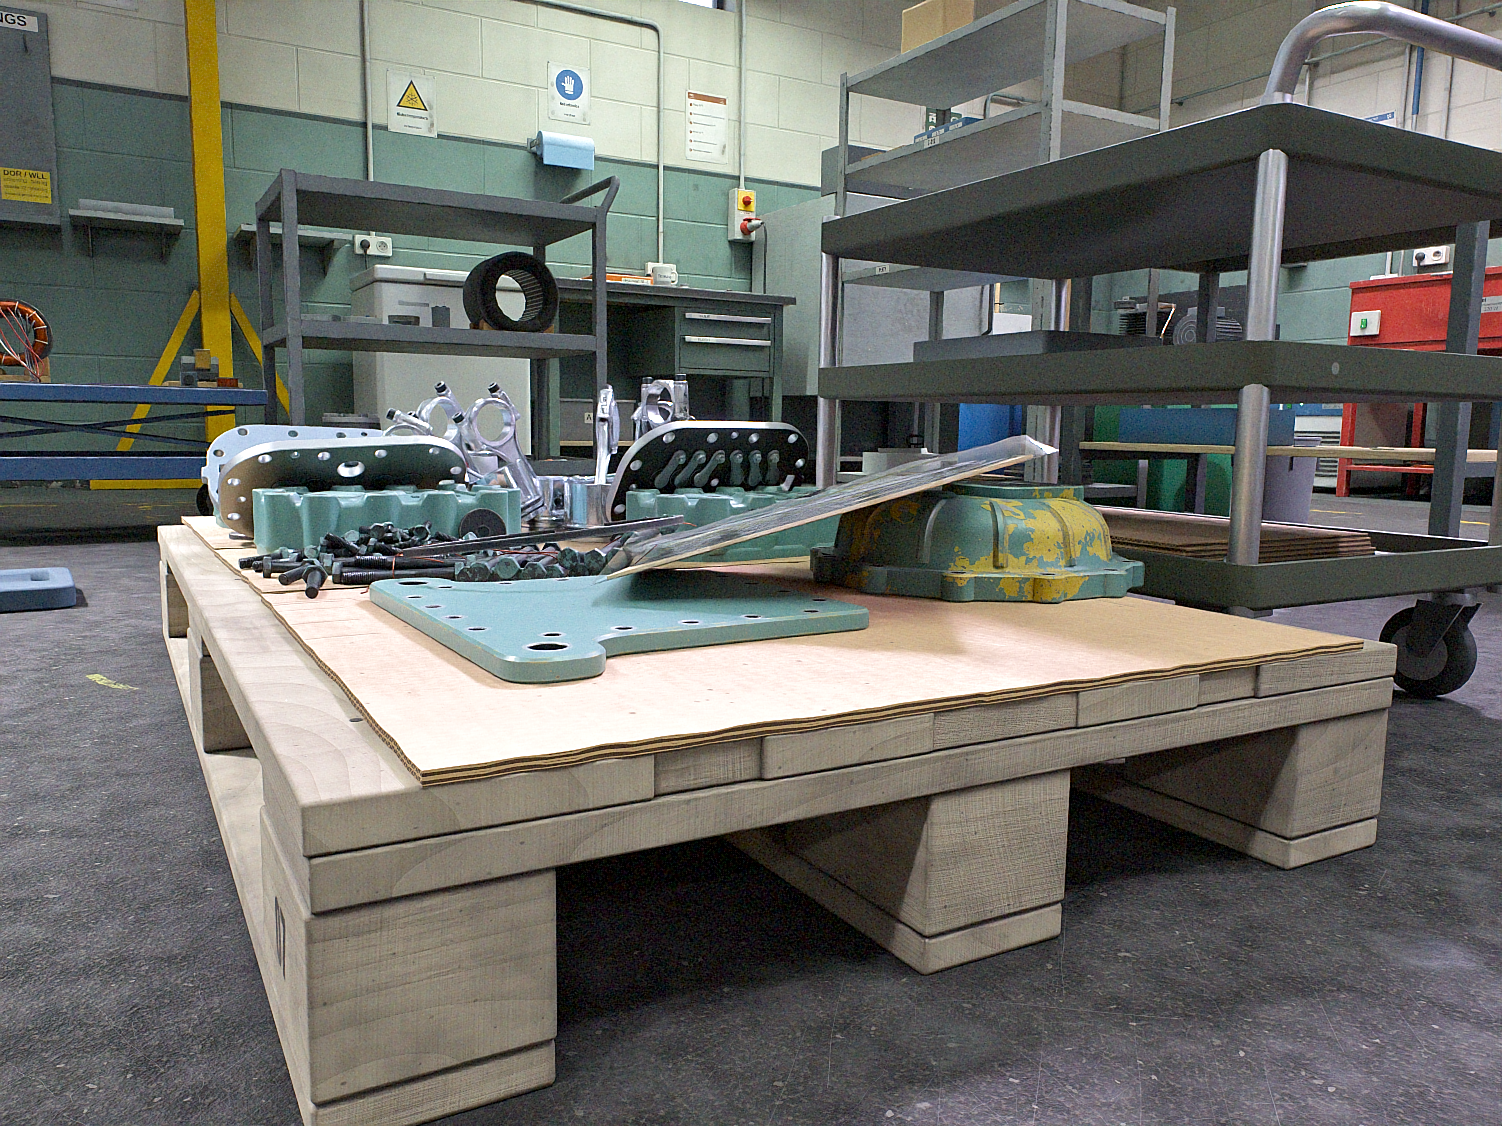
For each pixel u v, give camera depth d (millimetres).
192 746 978
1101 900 688
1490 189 1069
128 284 4313
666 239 5396
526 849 464
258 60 4444
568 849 473
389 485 1206
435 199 2734
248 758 875
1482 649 1510
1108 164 1066
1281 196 927
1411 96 5291
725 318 4944
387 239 4731
